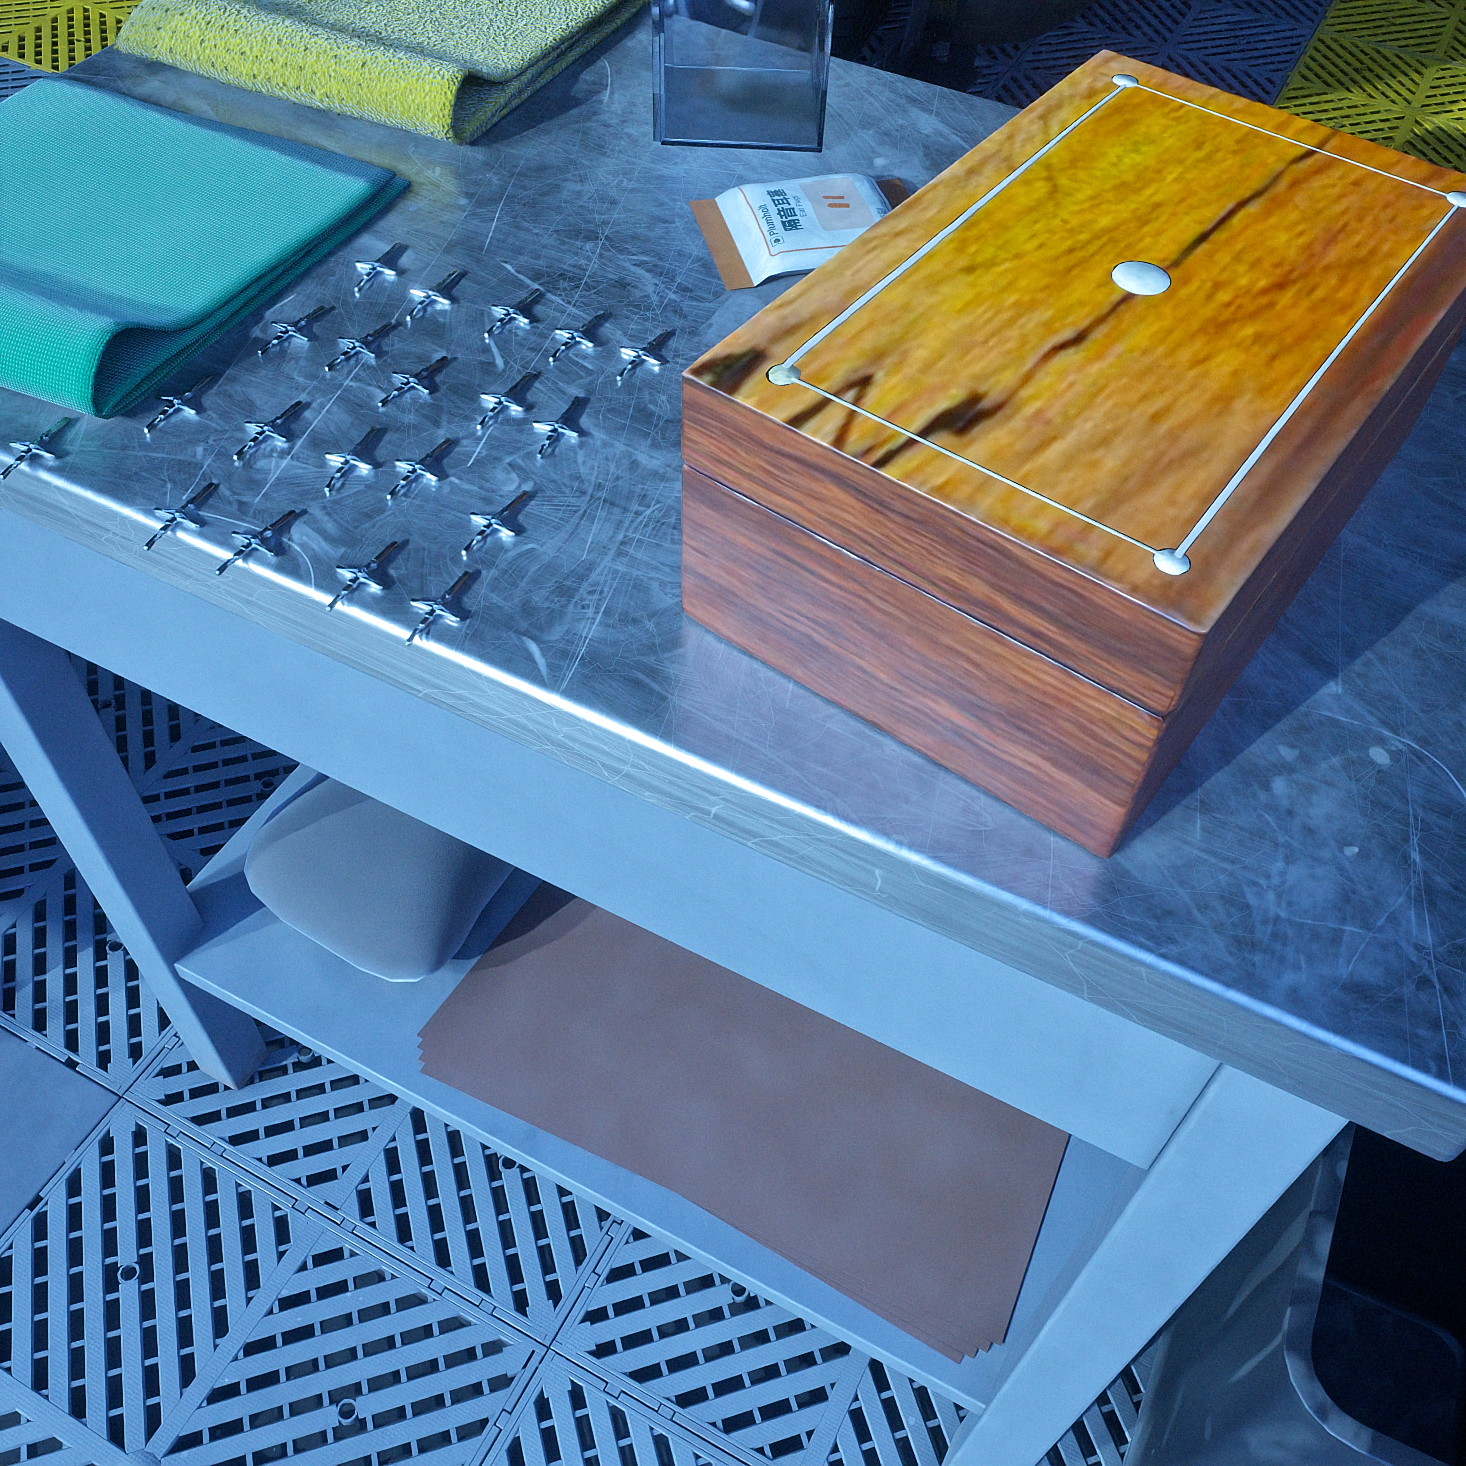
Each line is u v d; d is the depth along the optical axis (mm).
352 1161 1081
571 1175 876
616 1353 1000
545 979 959
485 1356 1023
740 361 393
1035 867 408
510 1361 993
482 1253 1070
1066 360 398
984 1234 859
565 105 678
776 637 440
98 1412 964
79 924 1203
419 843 930
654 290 583
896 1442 996
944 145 666
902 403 383
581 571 478
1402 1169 917
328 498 497
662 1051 928
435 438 519
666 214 620
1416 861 414
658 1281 1032
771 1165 882
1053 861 409
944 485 363
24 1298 1009
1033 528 354
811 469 381
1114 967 399
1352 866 412
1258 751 438
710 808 442
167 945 946
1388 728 446
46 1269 1051
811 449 376
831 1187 874
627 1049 929
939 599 382
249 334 555
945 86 1858
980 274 424
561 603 468
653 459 516
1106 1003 413
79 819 820
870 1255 849
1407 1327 1023
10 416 519
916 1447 967
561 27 701
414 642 458
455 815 590
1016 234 439
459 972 962
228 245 579
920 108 688
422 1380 984
